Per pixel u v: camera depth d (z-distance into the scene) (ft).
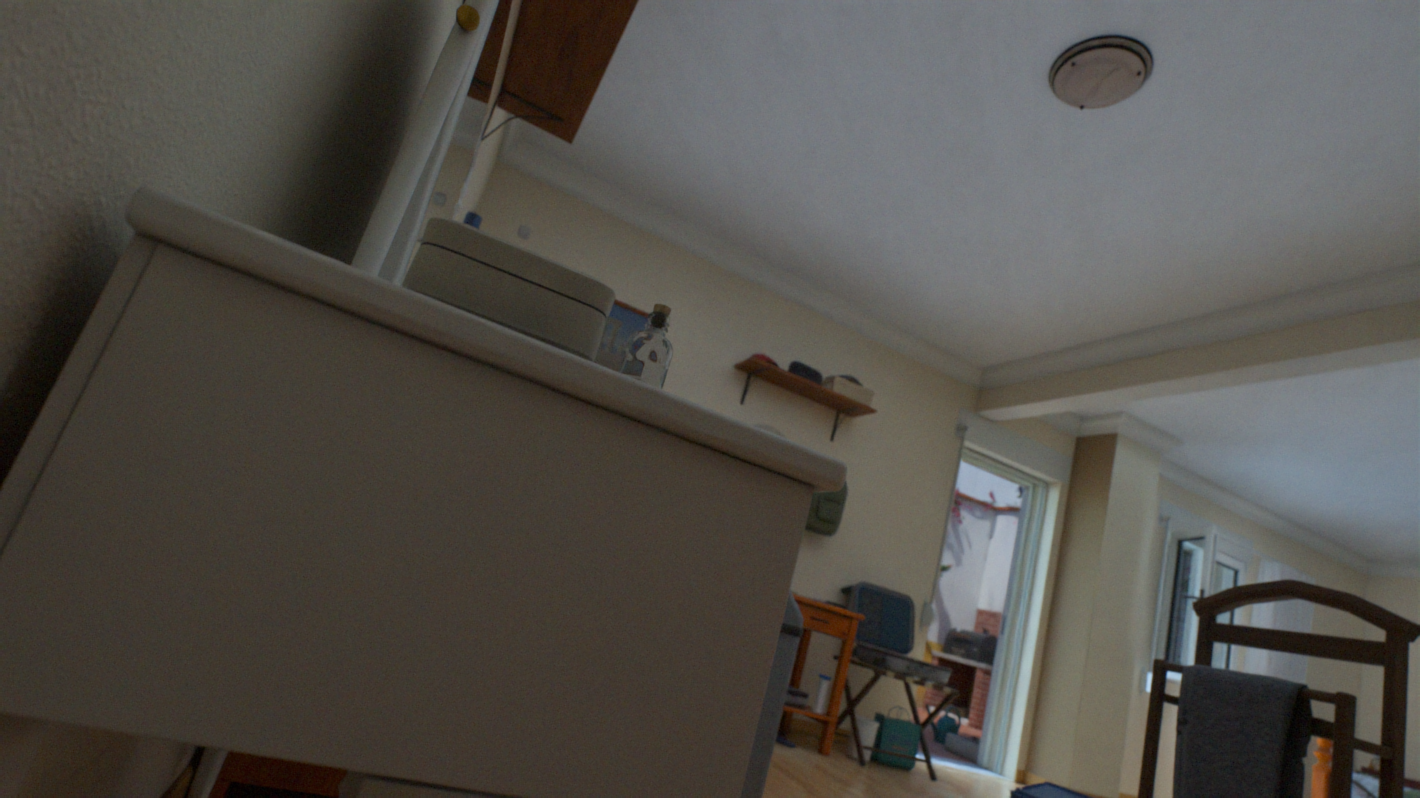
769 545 1.571
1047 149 9.324
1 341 1.053
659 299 13.734
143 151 1.243
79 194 1.108
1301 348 10.686
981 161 9.885
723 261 14.307
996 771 16.375
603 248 13.384
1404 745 4.441
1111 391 13.545
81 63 1.000
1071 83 7.975
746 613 1.530
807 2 8.162
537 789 1.317
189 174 1.443
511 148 12.693
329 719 1.195
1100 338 13.674
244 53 1.484
